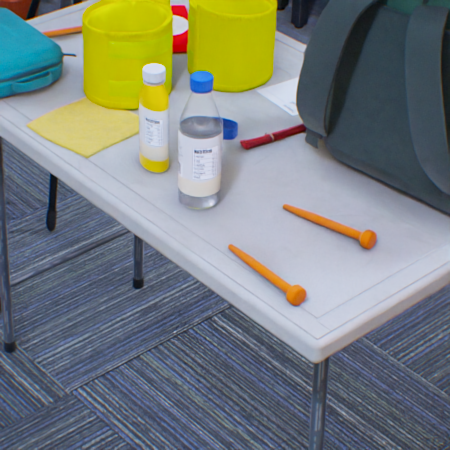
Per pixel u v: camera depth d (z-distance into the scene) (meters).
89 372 2.595
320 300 1.632
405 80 1.700
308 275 1.677
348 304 1.627
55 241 2.983
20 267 2.893
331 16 1.680
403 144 1.753
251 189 1.851
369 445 2.436
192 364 2.626
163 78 1.805
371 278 1.675
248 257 1.686
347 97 1.791
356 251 1.726
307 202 1.825
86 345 2.667
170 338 2.695
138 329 2.717
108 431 2.451
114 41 1.967
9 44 2.078
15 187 3.176
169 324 2.734
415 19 1.610
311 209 1.810
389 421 2.495
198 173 1.759
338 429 2.472
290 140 1.972
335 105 1.815
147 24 2.095
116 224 3.049
